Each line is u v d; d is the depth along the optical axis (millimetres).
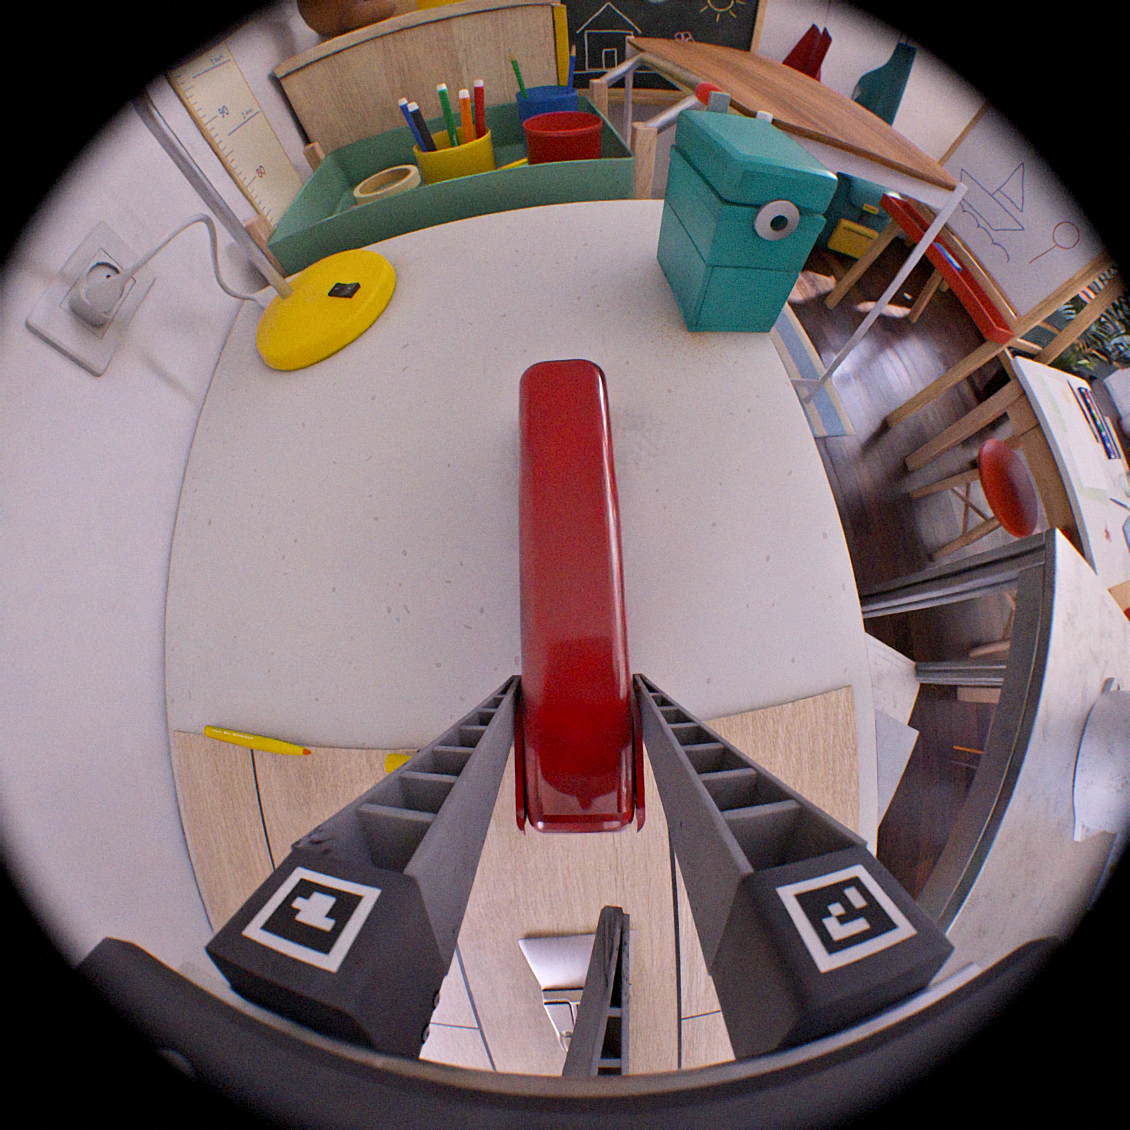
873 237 984
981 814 181
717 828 51
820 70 529
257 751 182
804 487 199
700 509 200
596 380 146
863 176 326
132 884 115
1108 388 956
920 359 1025
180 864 162
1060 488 420
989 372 1004
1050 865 126
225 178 211
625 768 116
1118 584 310
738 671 180
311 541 211
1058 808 141
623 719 120
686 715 103
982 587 314
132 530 191
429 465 216
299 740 185
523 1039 131
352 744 184
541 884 159
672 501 202
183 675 198
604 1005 57
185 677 198
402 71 254
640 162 262
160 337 199
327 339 232
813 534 193
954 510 891
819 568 188
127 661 175
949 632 814
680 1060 119
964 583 330
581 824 113
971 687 717
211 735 177
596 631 126
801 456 203
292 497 220
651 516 201
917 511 901
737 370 219
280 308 240
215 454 237
